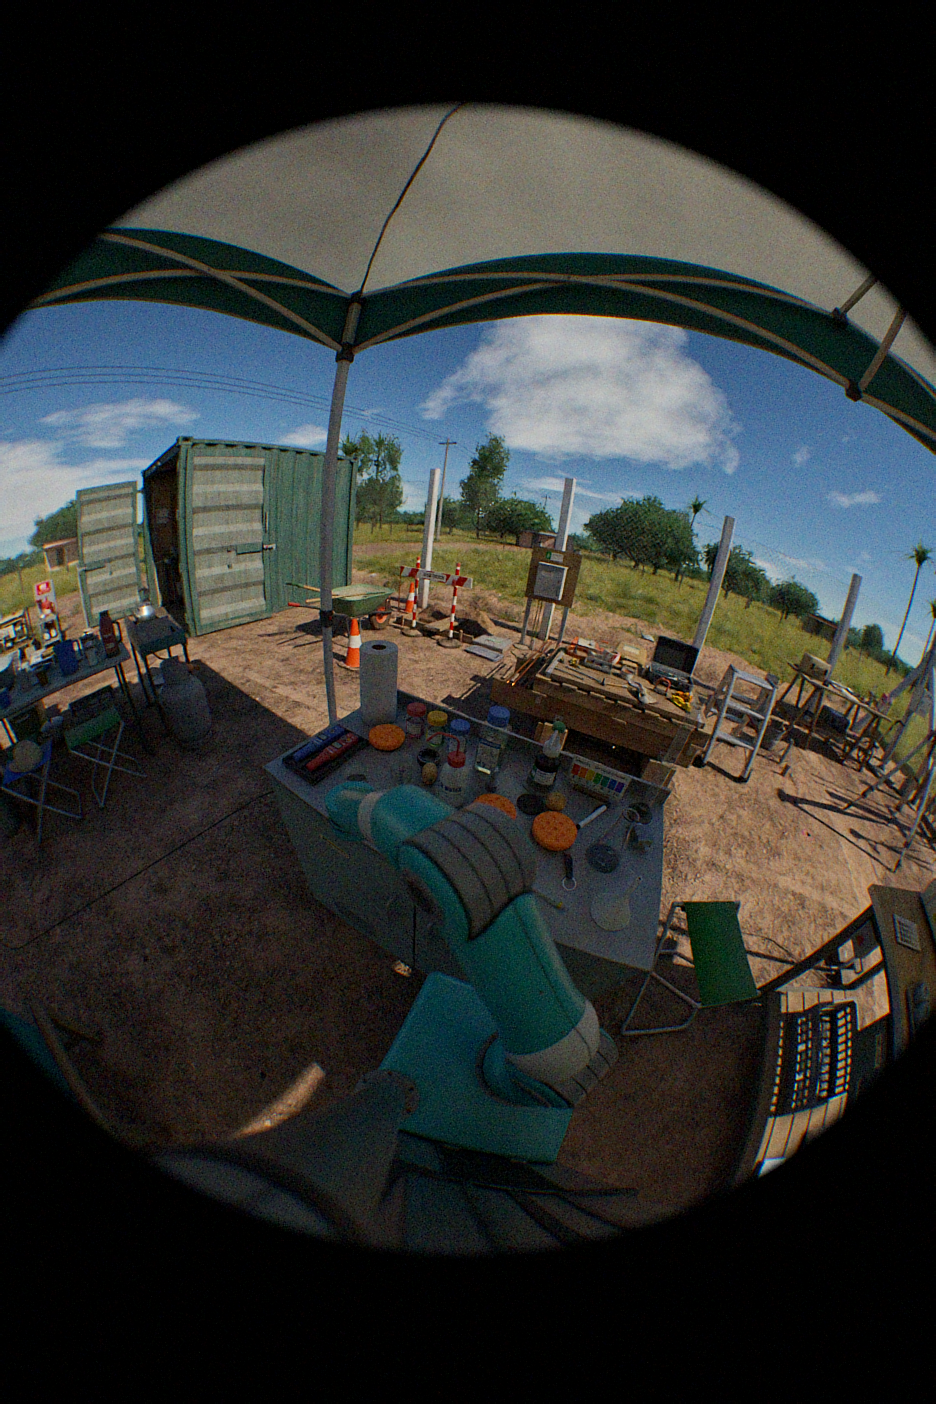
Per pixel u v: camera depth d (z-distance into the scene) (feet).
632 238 0.795
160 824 3.782
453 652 12.004
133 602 12.262
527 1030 0.555
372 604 11.498
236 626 12.141
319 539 15.095
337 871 2.502
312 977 2.628
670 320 1.235
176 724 5.115
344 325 2.230
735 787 6.400
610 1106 1.320
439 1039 0.996
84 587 9.361
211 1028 1.598
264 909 3.243
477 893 0.598
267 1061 1.526
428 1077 0.803
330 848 2.345
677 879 4.244
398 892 2.073
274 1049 1.688
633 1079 1.581
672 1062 1.644
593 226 0.807
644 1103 1.240
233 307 1.210
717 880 4.111
